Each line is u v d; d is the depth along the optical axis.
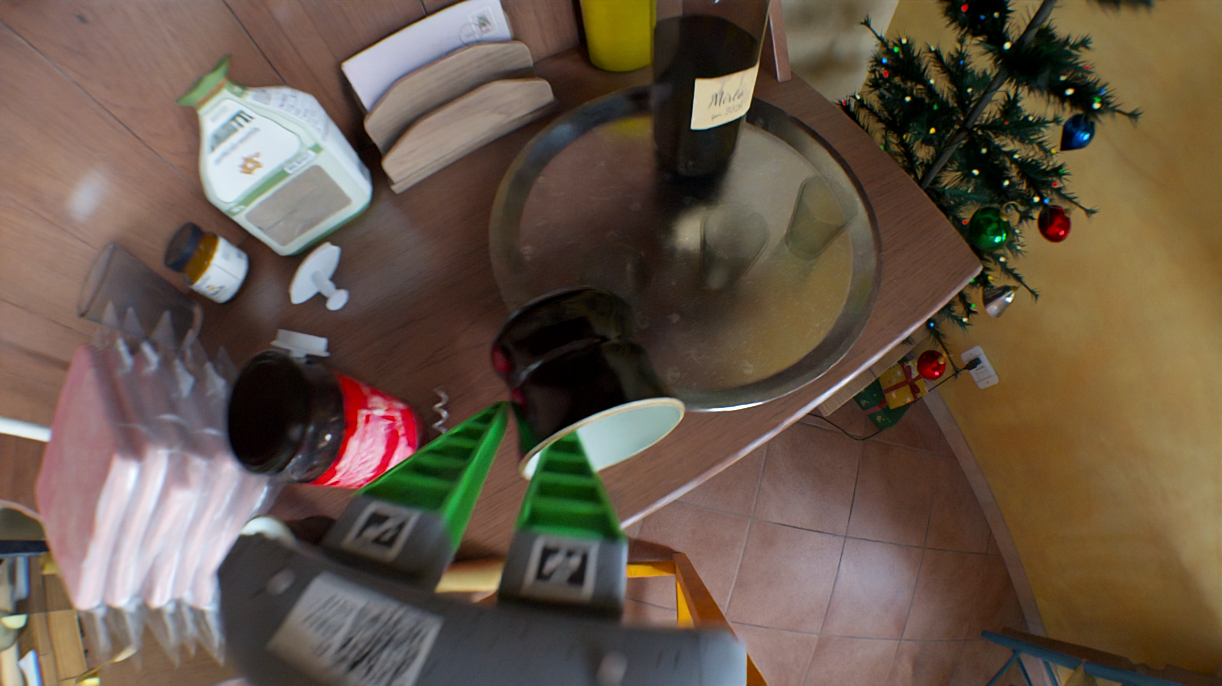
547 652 0.074
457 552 0.253
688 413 0.271
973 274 0.286
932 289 0.284
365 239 0.344
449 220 0.340
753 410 0.268
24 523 0.304
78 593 0.109
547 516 0.126
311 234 0.337
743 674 0.075
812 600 0.961
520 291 0.299
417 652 0.068
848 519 1.022
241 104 0.204
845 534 1.010
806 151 0.328
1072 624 0.590
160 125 0.201
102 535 0.127
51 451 0.134
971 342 0.835
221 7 0.166
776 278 0.295
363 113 0.352
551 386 0.156
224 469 0.225
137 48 0.136
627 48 0.356
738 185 0.325
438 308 0.312
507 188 0.321
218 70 0.171
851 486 1.051
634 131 0.353
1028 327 0.637
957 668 0.800
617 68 0.381
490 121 0.346
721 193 0.323
